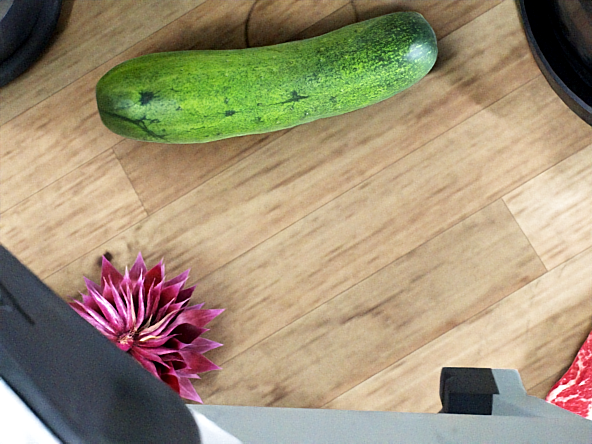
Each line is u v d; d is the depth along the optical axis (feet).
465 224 2.430
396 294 2.423
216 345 2.433
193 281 2.499
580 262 2.377
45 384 0.411
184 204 2.538
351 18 2.564
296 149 2.523
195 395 2.418
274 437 0.775
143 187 2.561
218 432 0.473
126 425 0.433
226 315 2.472
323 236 2.474
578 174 2.414
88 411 0.425
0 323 0.416
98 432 0.420
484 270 2.404
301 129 2.530
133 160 2.578
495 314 2.383
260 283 2.475
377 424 0.796
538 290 2.379
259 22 2.597
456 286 2.407
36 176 2.607
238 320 2.466
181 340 2.418
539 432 0.794
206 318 2.432
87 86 2.632
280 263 2.477
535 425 0.802
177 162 2.560
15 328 0.423
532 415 0.895
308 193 2.498
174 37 2.622
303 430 0.785
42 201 2.592
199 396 2.446
